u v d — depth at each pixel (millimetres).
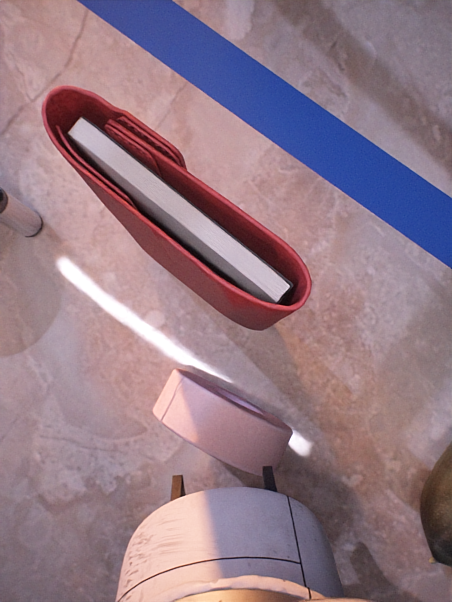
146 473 300
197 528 170
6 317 309
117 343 308
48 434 302
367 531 298
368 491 300
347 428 304
